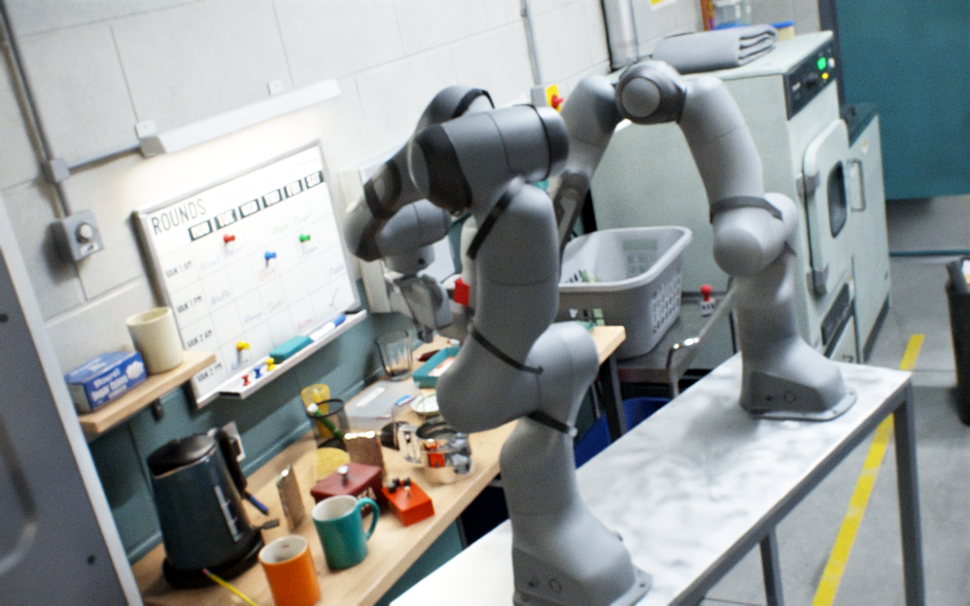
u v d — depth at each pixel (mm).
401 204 1559
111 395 1699
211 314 2033
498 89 3036
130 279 1881
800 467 1750
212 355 1846
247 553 1787
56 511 1459
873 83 4930
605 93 1882
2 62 1657
